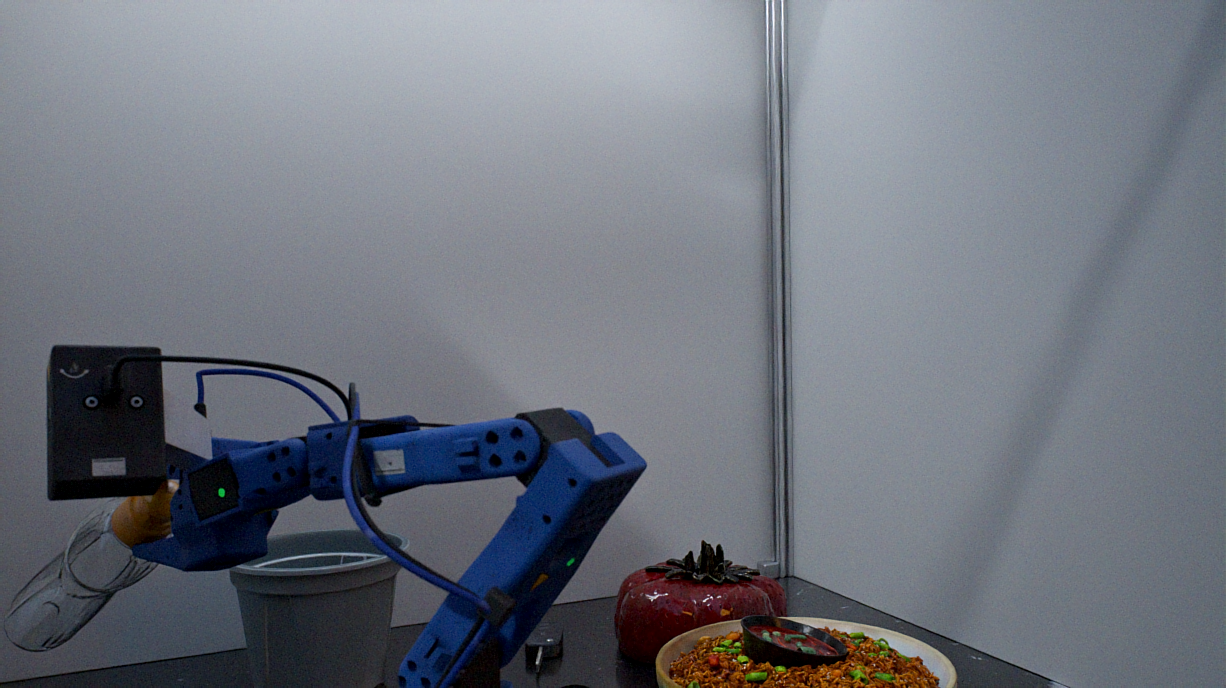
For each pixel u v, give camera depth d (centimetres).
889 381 99.1
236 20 91.6
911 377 96.1
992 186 86.0
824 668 66.5
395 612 98.6
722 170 112.8
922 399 94.8
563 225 105.1
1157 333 71.9
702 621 85.9
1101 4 75.5
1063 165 79.1
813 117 109.7
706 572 91.4
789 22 113.4
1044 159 80.8
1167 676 71.9
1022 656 84.3
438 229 99.6
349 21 95.7
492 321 102.1
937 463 93.1
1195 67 68.7
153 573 89.6
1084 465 78.0
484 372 101.8
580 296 106.0
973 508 89.0
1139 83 72.7
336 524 96.1
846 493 106.0
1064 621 80.2
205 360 43.3
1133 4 73.0
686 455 111.6
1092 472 77.3
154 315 89.2
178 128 89.8
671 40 109.9
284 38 93.3
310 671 76.8
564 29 104.7
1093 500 77.3
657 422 110.0
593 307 106.7
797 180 112.8
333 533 88.9
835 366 107.2
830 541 108.8
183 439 48.8
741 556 114.8
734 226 113.6
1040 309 81.6
